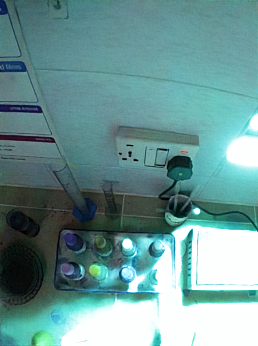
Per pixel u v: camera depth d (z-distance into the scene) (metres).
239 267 0.541
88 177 0.529
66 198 0.567
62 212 0.551
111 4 0.177
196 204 0.645
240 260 0.548
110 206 0.591
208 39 0.223
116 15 0.189
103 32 0.206
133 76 0.270
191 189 0.605
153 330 0.506
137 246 0.570
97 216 0.573
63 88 0.275
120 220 0.585
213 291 0.577
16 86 0.253
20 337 0.415
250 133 0.498
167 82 0.282
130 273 0.444
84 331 0.448
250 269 0.546
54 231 0.529
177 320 0.529
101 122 0.350
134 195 0.618
